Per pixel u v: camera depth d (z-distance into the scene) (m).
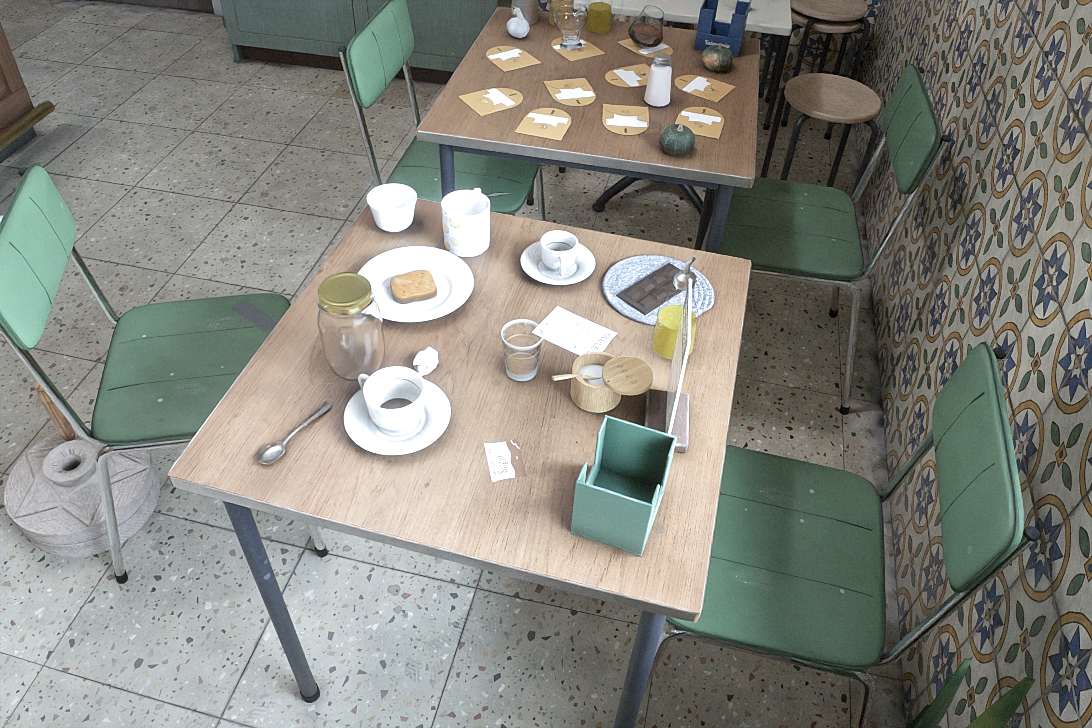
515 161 2.194
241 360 1.628
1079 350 1.204
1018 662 1.207
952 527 1.102
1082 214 1.267
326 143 3.095
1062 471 1.190
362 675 1.643
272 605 1.335
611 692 1.638
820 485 1.461
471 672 1.657
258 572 1.264
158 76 3.454
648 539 1.024
